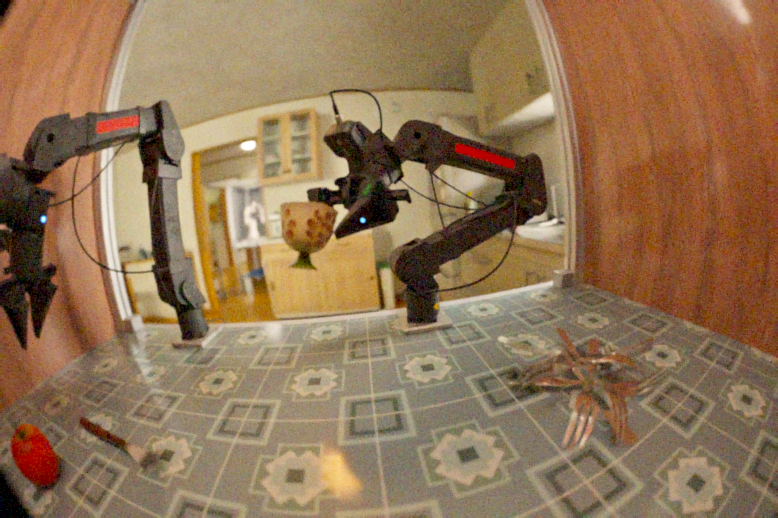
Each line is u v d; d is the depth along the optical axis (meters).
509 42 1.302
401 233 2.862
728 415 0.081
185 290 0.358
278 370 0.326
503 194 0.472
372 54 1.857
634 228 0.393
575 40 0.409
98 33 0.178
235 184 3.361
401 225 2.850
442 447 0.191
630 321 0.333
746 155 0.133
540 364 0.241
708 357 0.170
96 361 0.235
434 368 0.324
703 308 0.235
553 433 0.179
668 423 0.126
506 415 0.219
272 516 0.109
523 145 2.012
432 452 0.186
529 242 1.103
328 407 0.254
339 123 0.316
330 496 0.139
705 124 0.194
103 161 0.325
